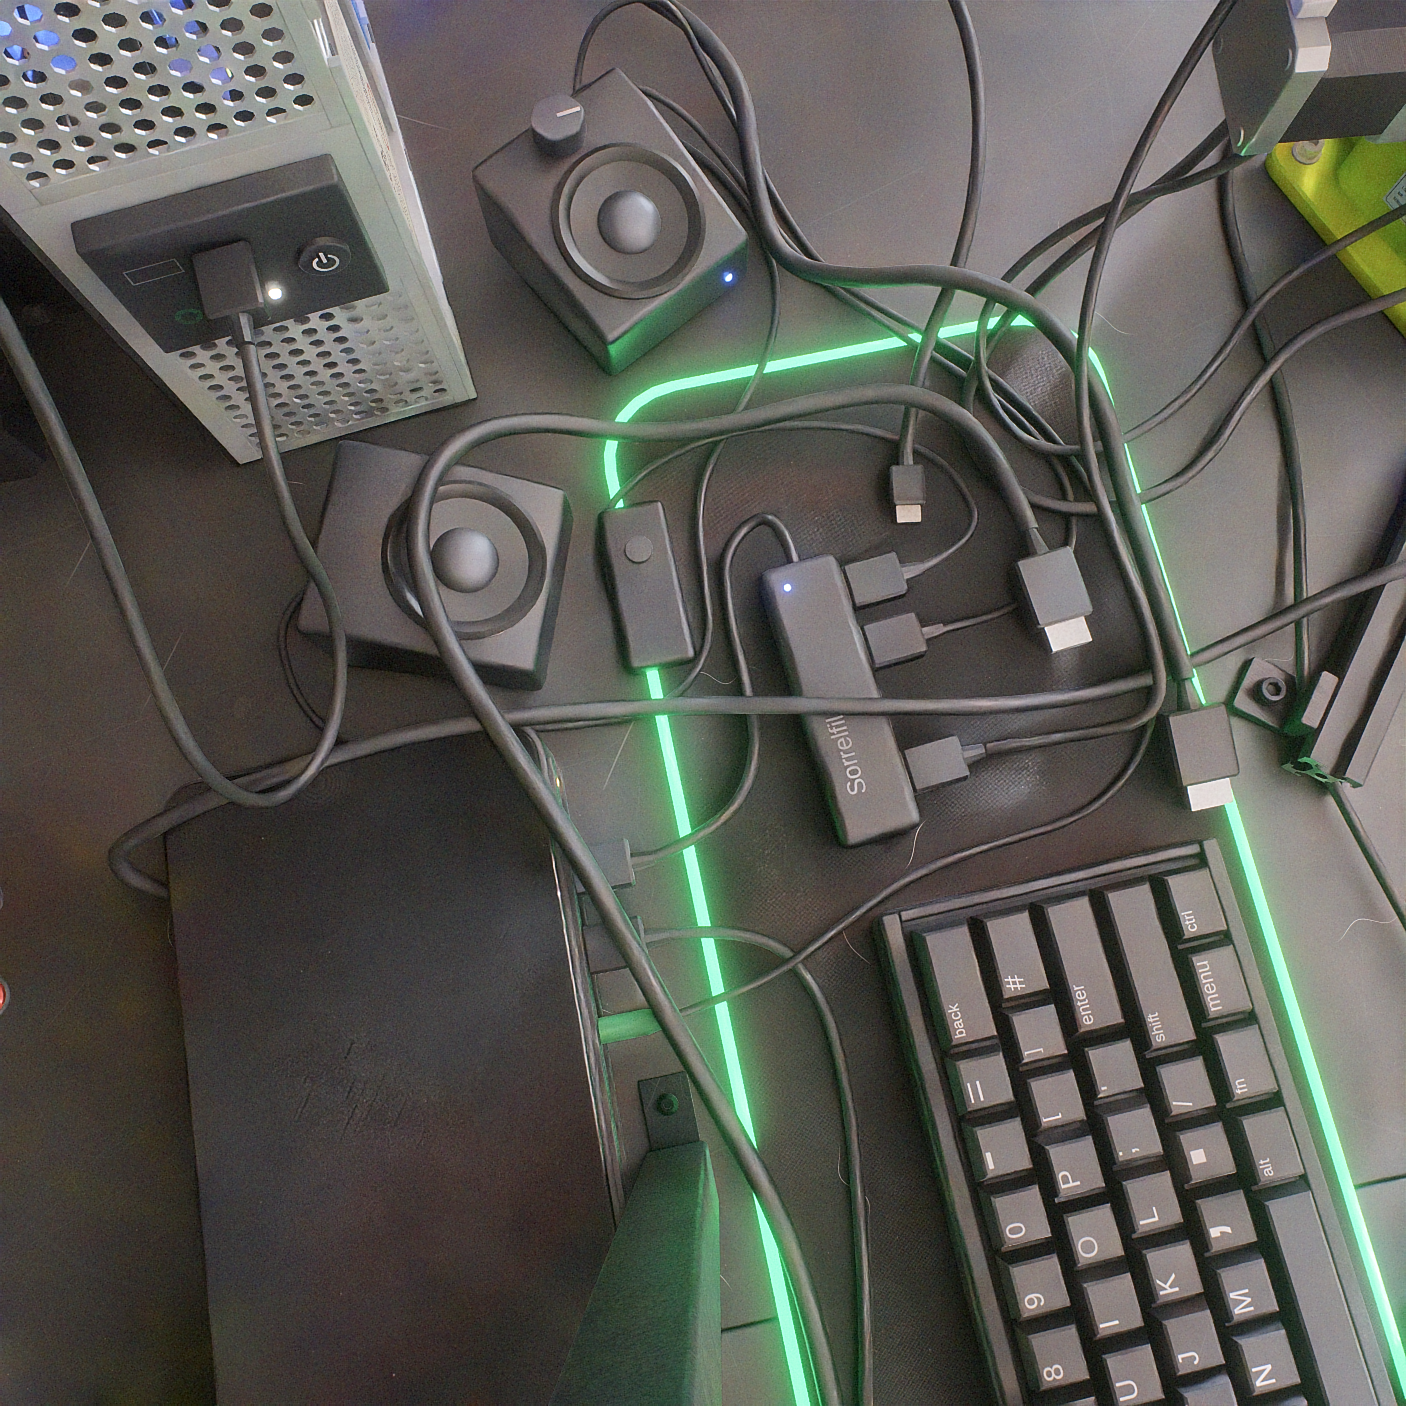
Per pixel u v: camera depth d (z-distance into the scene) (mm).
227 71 444
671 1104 398
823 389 453
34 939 416
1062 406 450
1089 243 418
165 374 380
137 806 425
